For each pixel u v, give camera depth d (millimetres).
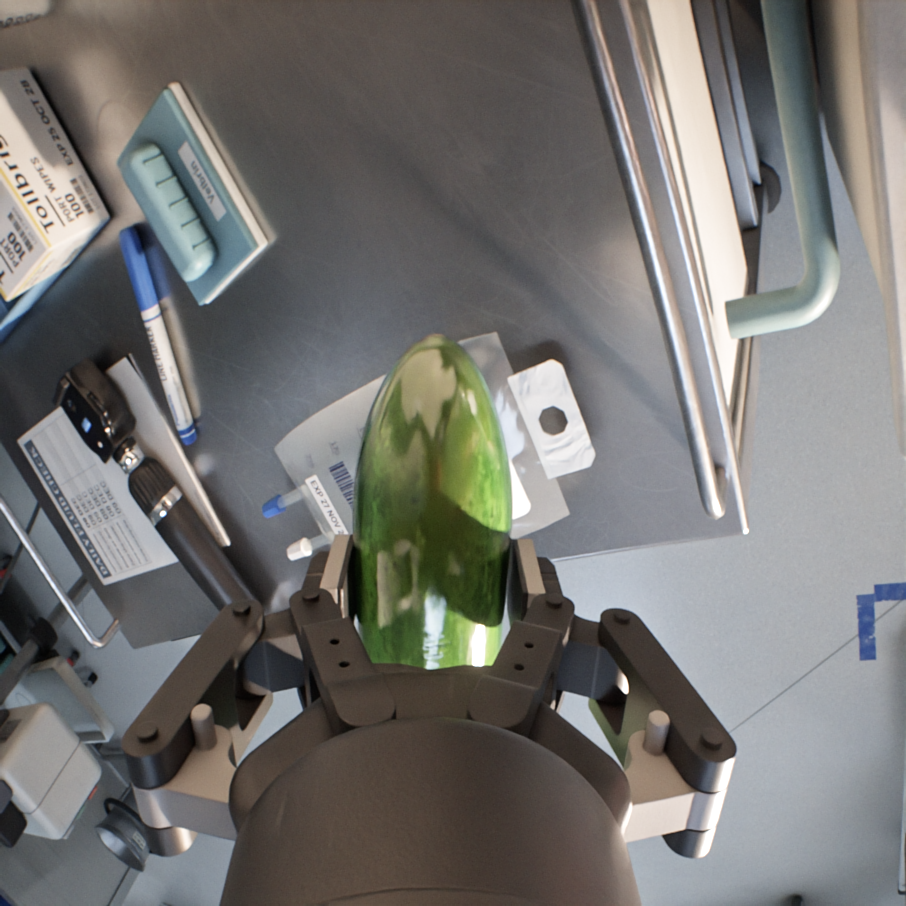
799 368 1117
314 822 89
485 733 101
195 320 384
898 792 1662
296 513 466
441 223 306
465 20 240
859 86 317
